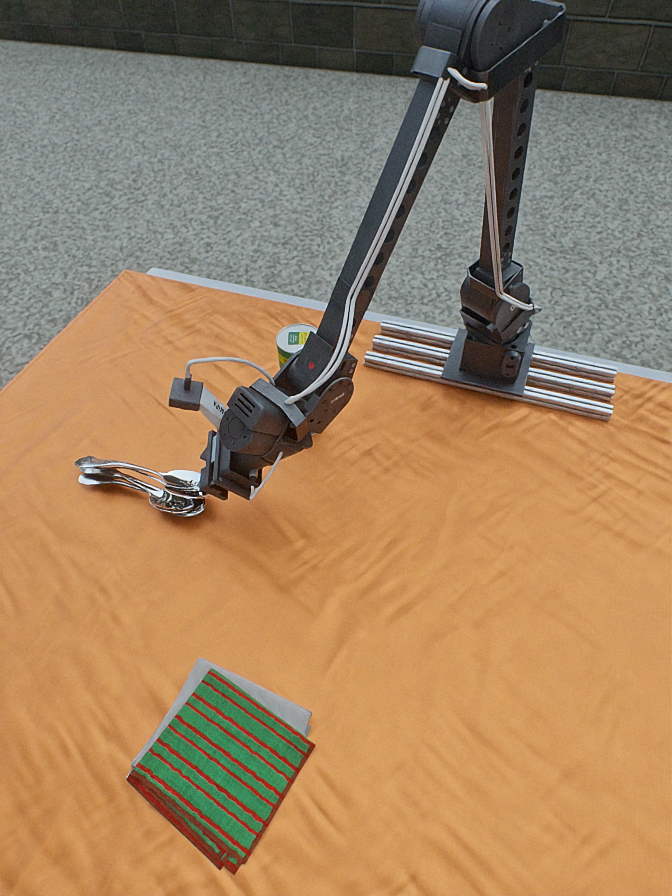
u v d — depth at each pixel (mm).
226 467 765
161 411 1016
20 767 665
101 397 1043
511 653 728
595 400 997
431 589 786
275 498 890
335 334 699
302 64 4276
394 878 588
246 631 758
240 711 682
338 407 742
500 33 545
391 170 624
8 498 908
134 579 811
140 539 852
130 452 959
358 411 1000
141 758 655
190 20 4323
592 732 668
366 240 655
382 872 592
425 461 926
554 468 908
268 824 617
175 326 1164
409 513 865
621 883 580
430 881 586
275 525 859
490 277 848
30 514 887
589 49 3632
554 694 695
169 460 945
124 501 896
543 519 850
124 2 4393
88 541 853
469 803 627
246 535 850
